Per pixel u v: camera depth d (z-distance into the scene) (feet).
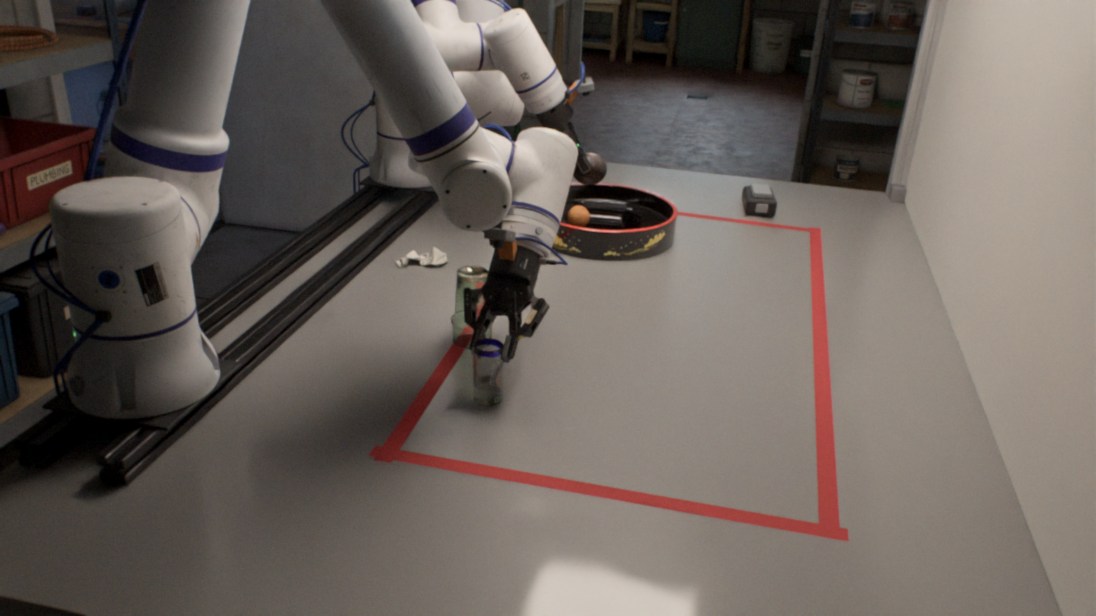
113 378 3.981
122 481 3.841
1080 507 3.370
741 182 8.130
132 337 3.938
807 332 5.461
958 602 3.439
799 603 3.398
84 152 8.369
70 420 4.040
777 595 3.431
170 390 4.060
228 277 11.521
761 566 3.573
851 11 13.890
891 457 4.298
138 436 3.992
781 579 3.511
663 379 4.873
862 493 4.032
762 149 18.171
